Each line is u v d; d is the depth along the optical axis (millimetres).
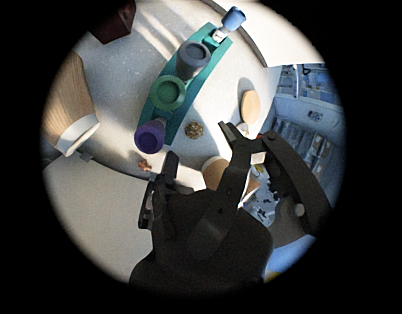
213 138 148
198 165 171
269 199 1046
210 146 155
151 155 125
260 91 124
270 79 110
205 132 136
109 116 70
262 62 73
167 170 84
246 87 112
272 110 1470
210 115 123
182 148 137
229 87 106
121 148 99
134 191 99
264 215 709
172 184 82
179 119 65
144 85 72
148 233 53
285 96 851
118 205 60
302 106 531
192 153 150
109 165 101
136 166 125
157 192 51
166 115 60
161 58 59
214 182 118
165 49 52
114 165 106
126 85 62
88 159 63
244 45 57
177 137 125
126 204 71
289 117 1164
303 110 558
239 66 86
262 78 106
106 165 98
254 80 106
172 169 92
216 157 166
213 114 124
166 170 83
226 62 80
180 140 129
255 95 117
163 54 56
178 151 138
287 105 960
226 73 91
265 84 116
